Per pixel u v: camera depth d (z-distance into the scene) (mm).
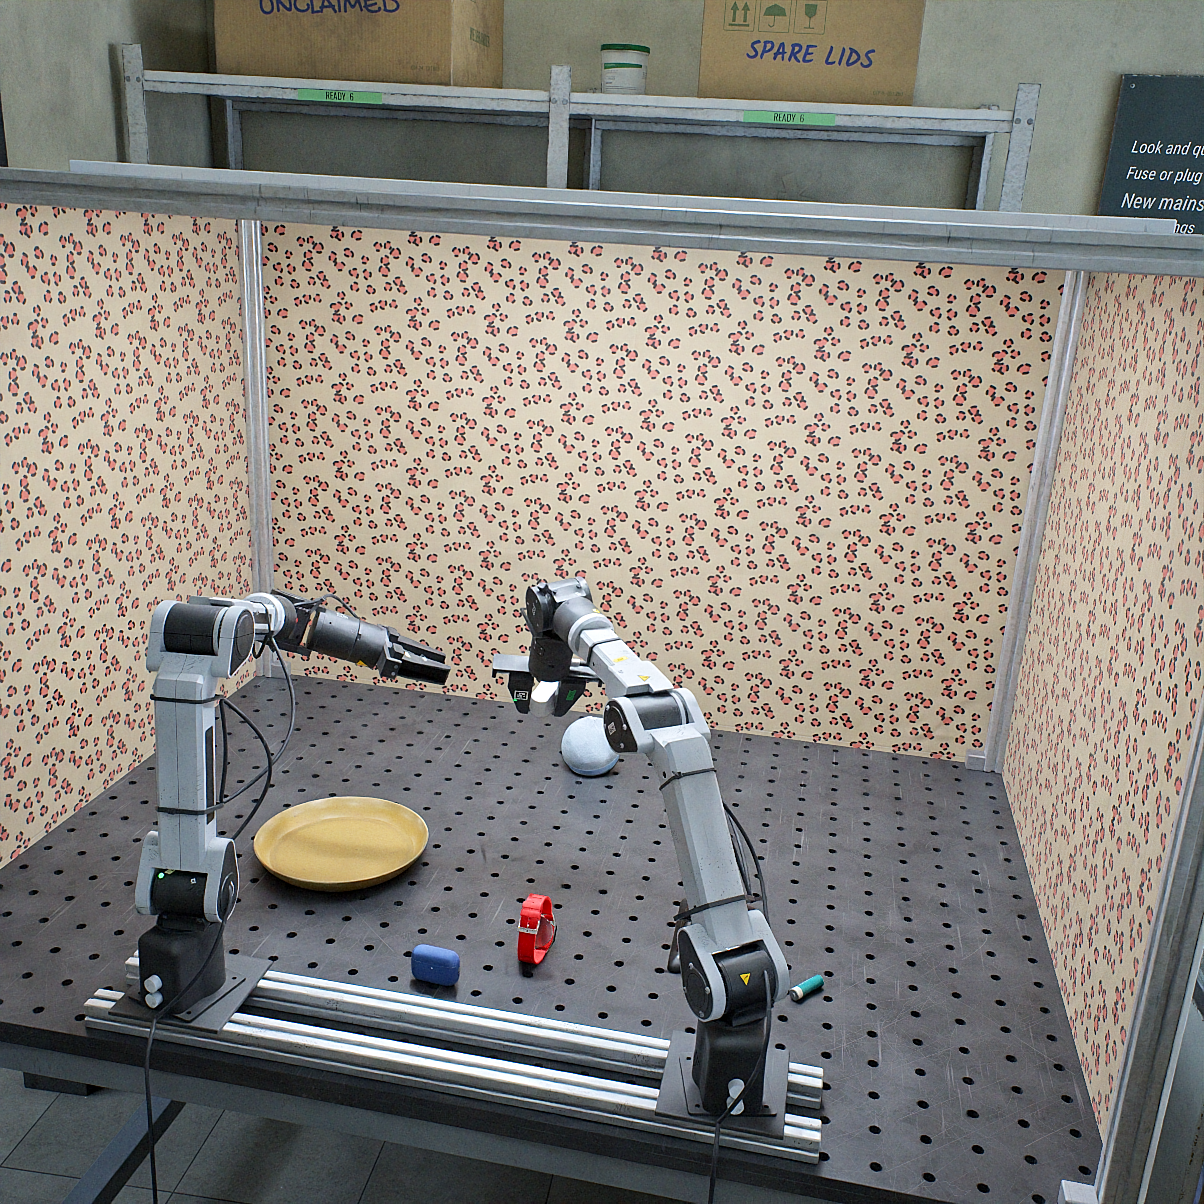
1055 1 2225
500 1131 1249
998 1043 1393
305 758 1990
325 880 1629
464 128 2438
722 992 1174
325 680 2312
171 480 1939
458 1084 1261
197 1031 1306
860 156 2349
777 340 1964
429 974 1429
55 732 1713
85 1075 1354
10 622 1591
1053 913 1578
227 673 1264
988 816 1925
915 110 1952
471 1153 1279
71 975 1421
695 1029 1385
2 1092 2373
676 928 1541
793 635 2108
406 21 2043
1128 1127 1104
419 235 2029
